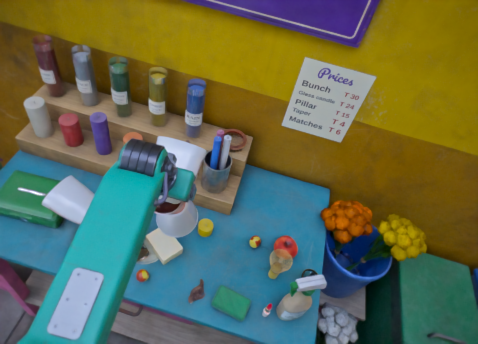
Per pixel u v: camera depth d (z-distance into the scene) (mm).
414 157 1133
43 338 335
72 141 1177
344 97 1040
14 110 1495
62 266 370
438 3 804
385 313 1365
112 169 440
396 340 1226
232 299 989
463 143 1050
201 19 981
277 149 1263
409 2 818
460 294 1303
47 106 1216
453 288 1315
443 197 1224
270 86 1080
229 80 1103
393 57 919
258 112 1165
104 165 1169
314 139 1186
